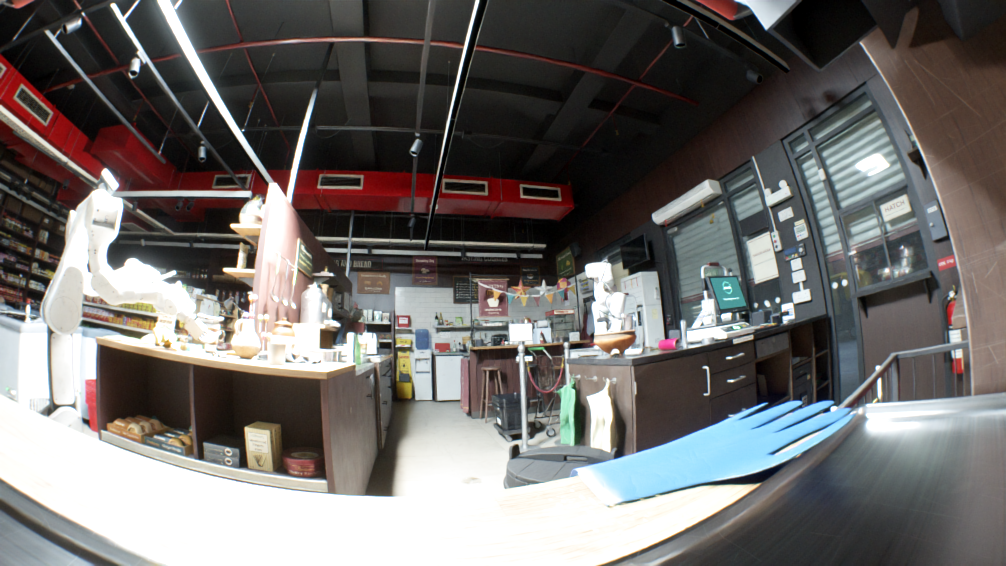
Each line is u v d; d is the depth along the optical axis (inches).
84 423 48.54
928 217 36.85
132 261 39.76
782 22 5.39
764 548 2.39
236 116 133.70
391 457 99.00
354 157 186.86
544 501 5.96
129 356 37.77
